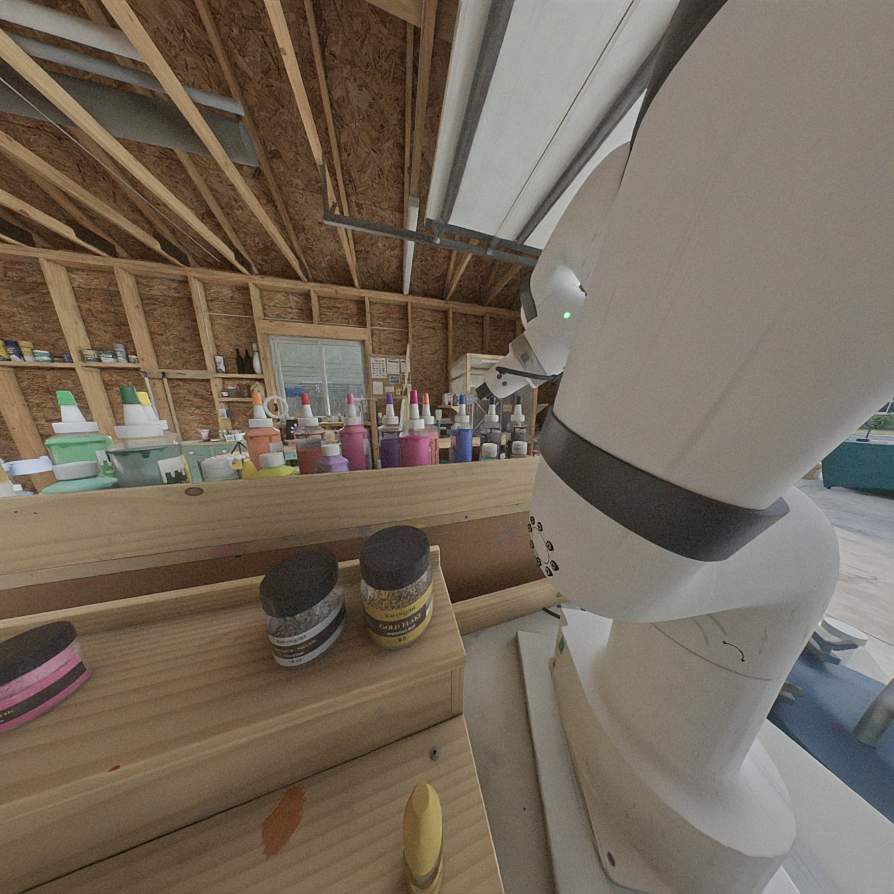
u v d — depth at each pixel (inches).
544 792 6.45
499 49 26.70
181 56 48.15
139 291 82.66
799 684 12.13
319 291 96.03
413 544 6.76
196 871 4.32
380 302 107.25
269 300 95.08
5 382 75.44
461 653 6.12
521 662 10.00
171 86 35.24
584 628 8.80
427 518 12.18
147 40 31.68
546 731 7.74
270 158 64.36
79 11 42.39
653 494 2.21
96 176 62.69
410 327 109.42
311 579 5.76
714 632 4.47
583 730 6.77
